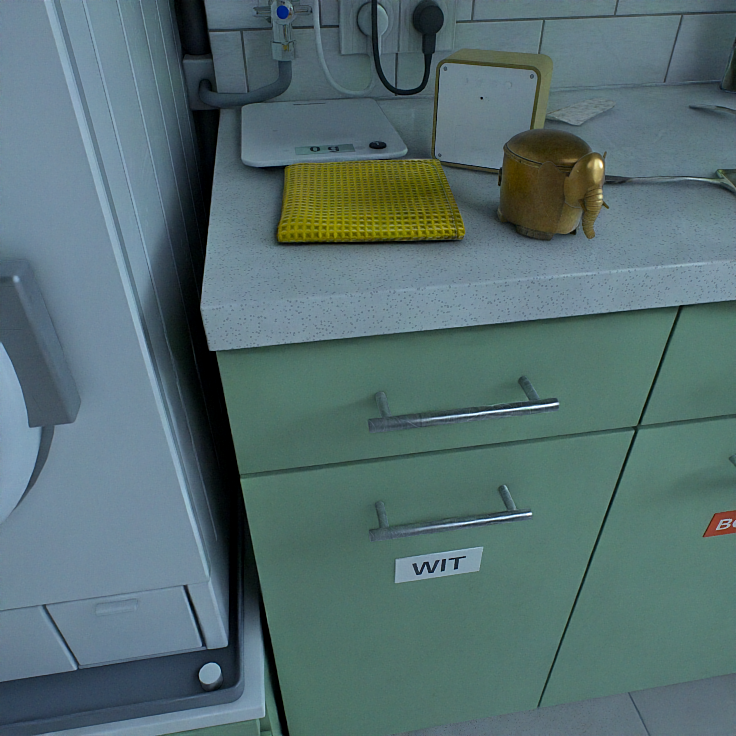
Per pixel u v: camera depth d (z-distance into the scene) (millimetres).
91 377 451
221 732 690
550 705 974
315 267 464
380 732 934
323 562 655
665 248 484
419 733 1033
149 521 553
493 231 511
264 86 783
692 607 850
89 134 358
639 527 710
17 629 620
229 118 781
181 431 550
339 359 496
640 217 530
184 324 627
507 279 447
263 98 785
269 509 591
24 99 336
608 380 559
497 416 505
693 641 916
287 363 490
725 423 622
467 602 749
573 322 511
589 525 692
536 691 934
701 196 566
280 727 892
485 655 839
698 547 758
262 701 675
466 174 616
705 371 572
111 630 646
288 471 568
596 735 1028
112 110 417
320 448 553
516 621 796
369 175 567
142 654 682
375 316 446
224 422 891
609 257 472
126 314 425
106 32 425
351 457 566
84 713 637
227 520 810
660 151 666
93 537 554
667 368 561
